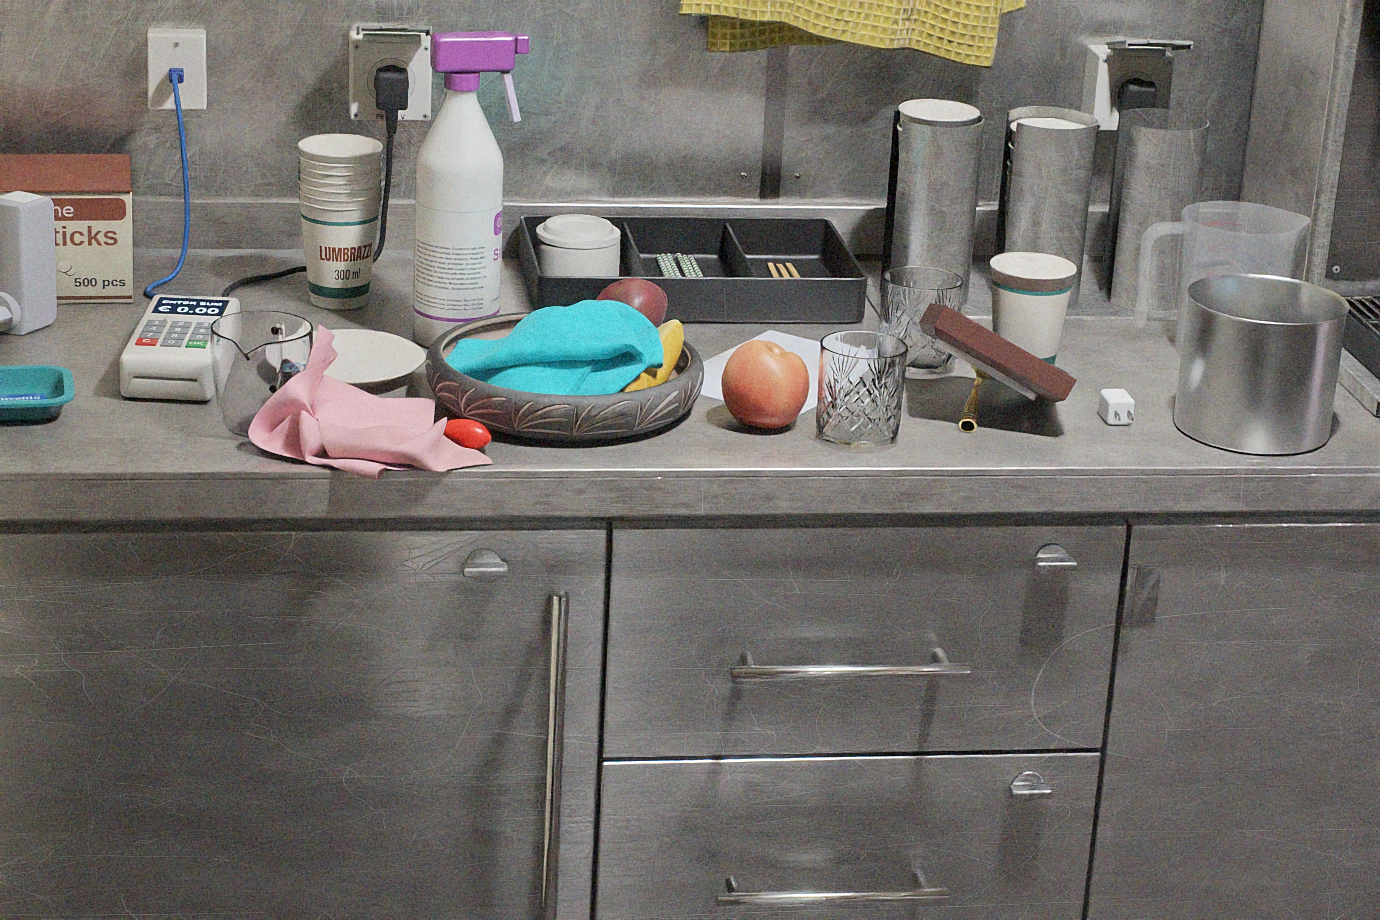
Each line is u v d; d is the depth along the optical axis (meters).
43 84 2.981
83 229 2.853
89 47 2.974
